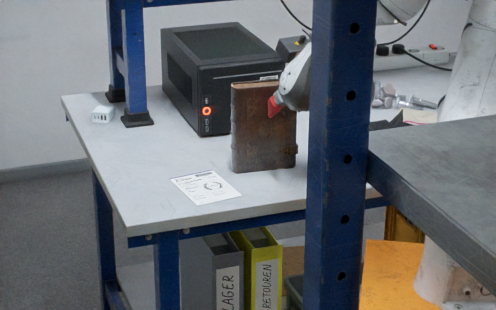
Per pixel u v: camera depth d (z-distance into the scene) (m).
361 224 0.713
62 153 4.041
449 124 0.738
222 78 2.195
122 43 2.427
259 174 2.052
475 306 1.701
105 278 2.701
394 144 0.700
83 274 3.292
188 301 2.455
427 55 2.757
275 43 4.190
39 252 3.436
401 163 0.668
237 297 2.237
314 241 0.722
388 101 2.430
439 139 0.710
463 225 0.580
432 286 1.722
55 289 3.200
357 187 0.699
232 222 1.936
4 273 3.296
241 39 2.383
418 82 2.631
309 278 0.743
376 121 2.322
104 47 3.925
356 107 0.672
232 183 2.009
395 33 4.384
